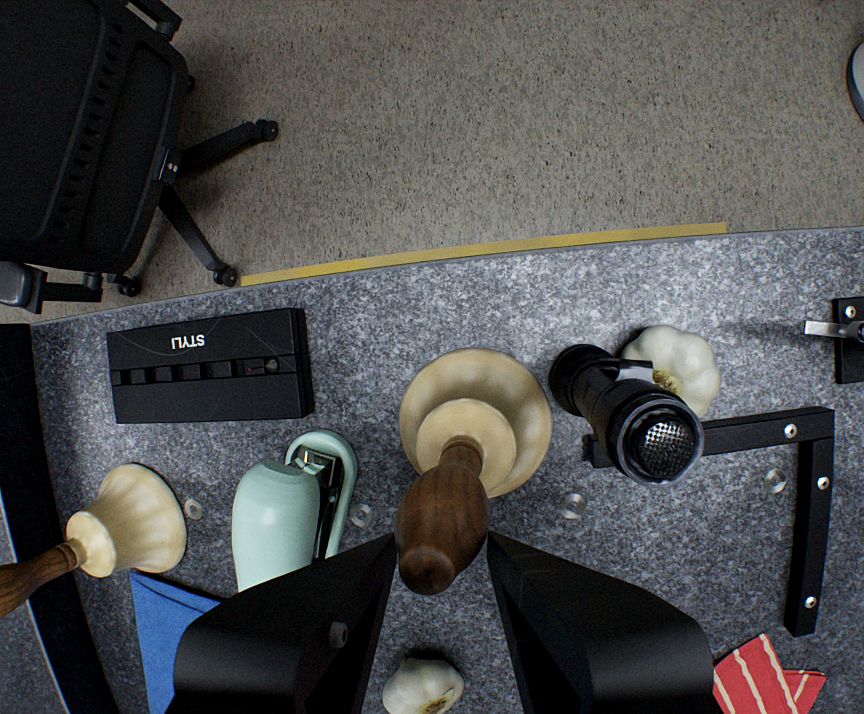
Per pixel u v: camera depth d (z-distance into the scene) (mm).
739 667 232
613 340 244
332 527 261
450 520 111
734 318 232
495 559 121
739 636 235
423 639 267
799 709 224
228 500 285
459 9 1050
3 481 271
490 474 200
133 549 259
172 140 797
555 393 232
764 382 230
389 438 265
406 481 265
